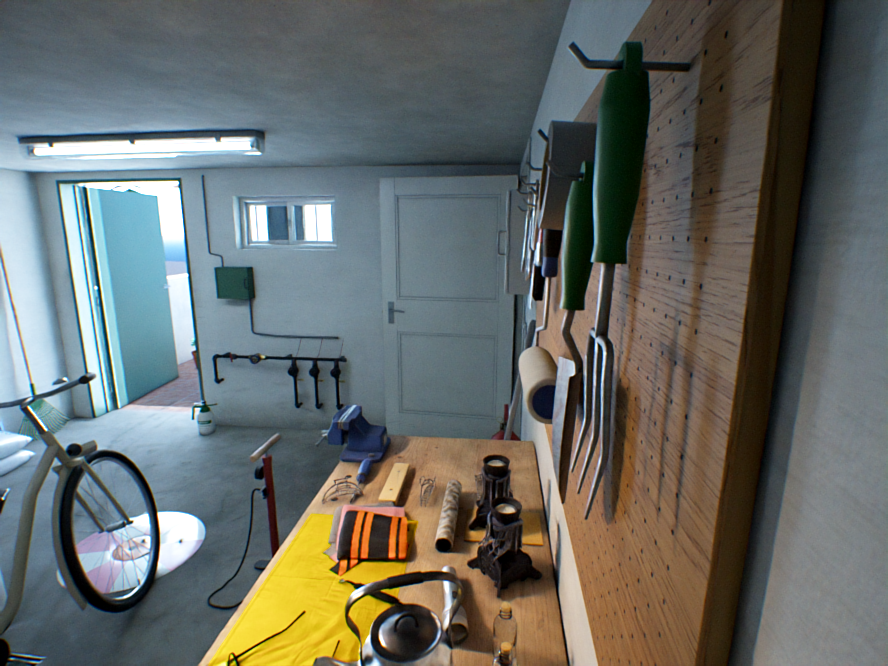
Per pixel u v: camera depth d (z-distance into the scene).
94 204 3.991
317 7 0.991
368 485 1.324
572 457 0.679
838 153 0.183
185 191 3.613
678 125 0.296
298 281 3.672
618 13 0.551
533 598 0.914
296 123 2.075
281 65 1.343
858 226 0.172
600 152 0.289
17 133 2.217
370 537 1.059
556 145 0.481
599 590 0.483
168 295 5.086
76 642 1.846
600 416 0.331
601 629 0.468
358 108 1.823
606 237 0.297
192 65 1.335
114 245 4.243
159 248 4.920
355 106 1.793
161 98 1.666
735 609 0.247
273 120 2.017
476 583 0.954
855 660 0.167
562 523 0.912
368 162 3.264
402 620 0.663
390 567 0.998
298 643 0.808
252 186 3.555
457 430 3.635
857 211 0.173
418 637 0.637
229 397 3.937
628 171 0.284
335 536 1.077
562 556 0.899
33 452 3.323
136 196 4.542
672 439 0.295
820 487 0.190
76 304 3.902
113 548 2.404
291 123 2.075
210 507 2.793
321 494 1.277
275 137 2.385
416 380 3.627
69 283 3.869
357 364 3.765
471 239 3.335
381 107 1.808
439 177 3.276
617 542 0.419
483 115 1.930
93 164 3.287
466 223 3.318
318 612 0.876
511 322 3.389
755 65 0.205
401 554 1.016
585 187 0.406
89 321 4.023
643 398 0.356
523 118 1.977
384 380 3.770
